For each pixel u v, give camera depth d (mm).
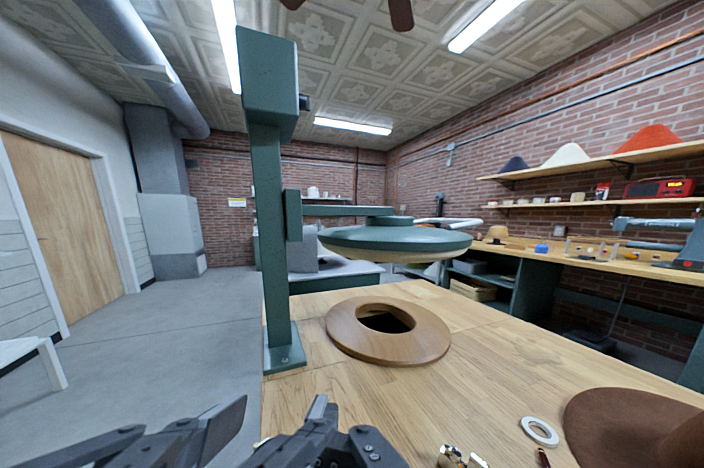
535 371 502
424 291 1025
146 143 2721
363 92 2361
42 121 1647
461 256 2518
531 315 1953
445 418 385
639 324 1583
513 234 2339
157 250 2985
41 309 1523
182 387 1204
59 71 1829
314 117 2936
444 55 1804
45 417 1023
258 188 462
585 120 1758
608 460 317
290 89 390
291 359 517
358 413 394
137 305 2275
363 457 67
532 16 1452
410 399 424
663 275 1081
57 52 1798
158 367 1359
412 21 1203
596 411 392
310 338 631
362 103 2599
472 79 2124
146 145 2725
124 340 1646
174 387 1203
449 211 3119
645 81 1475
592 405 402
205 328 1825
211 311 2144
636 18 1461
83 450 72
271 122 429
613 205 1654
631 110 1540
